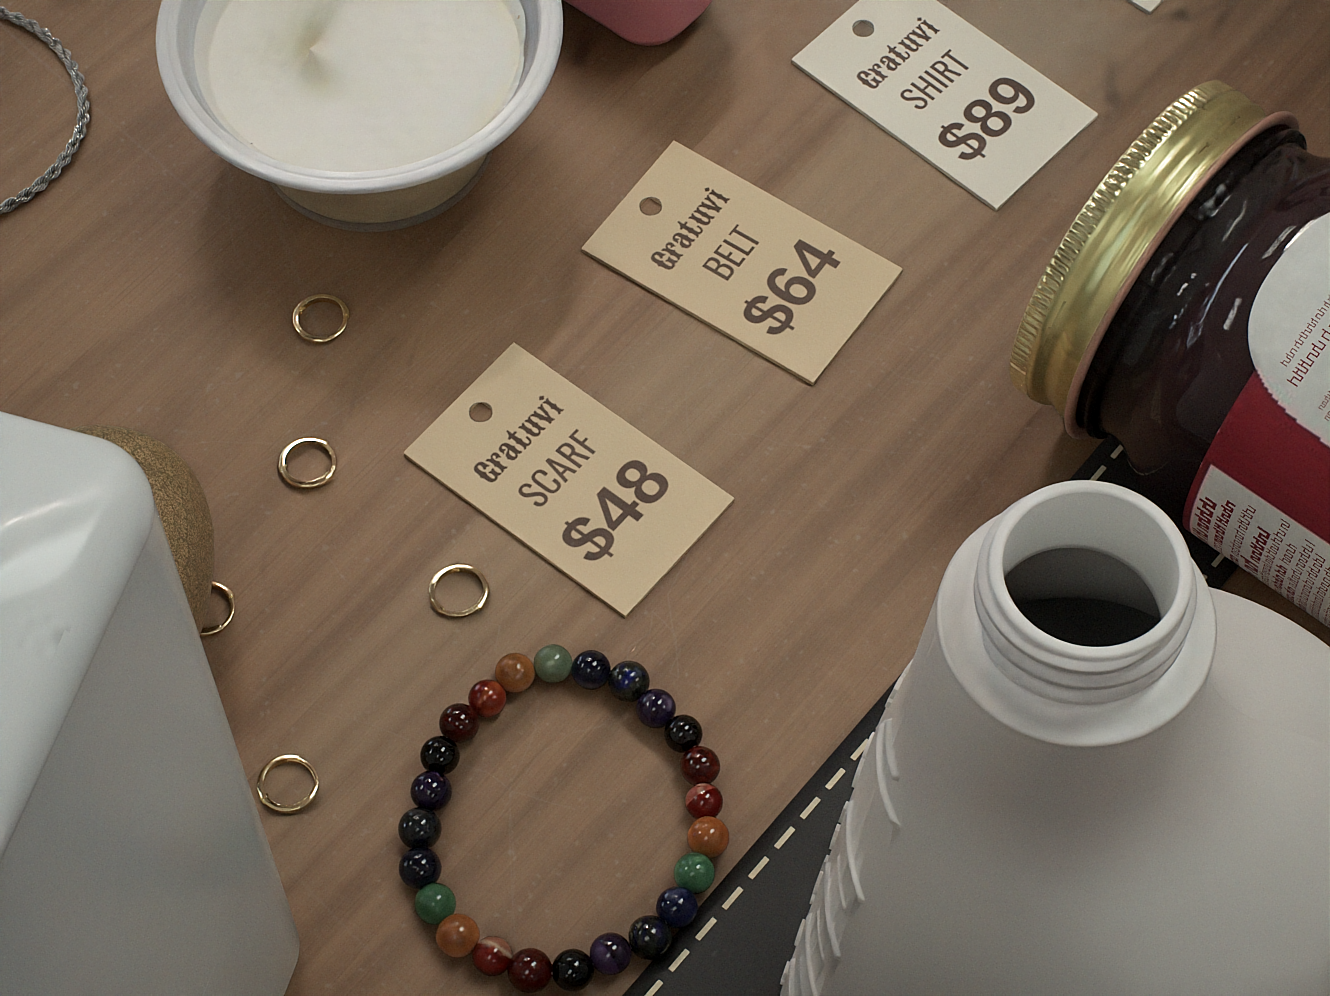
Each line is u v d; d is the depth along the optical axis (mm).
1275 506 510
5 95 627
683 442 582
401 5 599
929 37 631
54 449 375
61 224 610
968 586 356
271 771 546
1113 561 373
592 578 565
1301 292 502
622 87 627
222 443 582
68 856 378
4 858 354
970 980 393
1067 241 522
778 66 629
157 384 590
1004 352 592
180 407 587
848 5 638
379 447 582
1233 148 518
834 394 587
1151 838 371
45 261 605
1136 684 343
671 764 546
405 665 557
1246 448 508
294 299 600
